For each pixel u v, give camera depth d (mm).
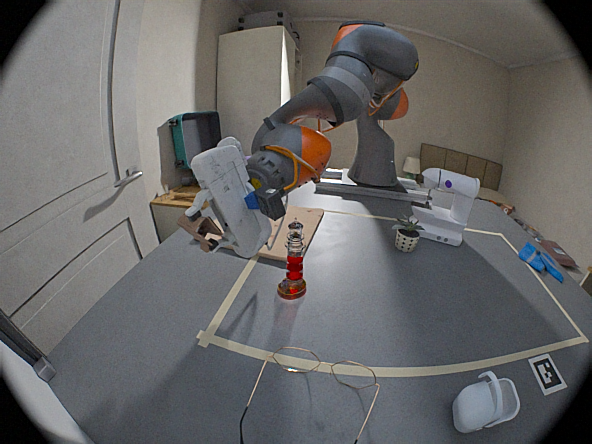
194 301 371
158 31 773
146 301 349
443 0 876
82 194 452
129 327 285
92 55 320
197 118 1458
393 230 636
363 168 888
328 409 206
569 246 870
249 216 377
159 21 736
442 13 1087
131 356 235
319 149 429
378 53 398
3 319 89
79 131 387
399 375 241
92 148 458
